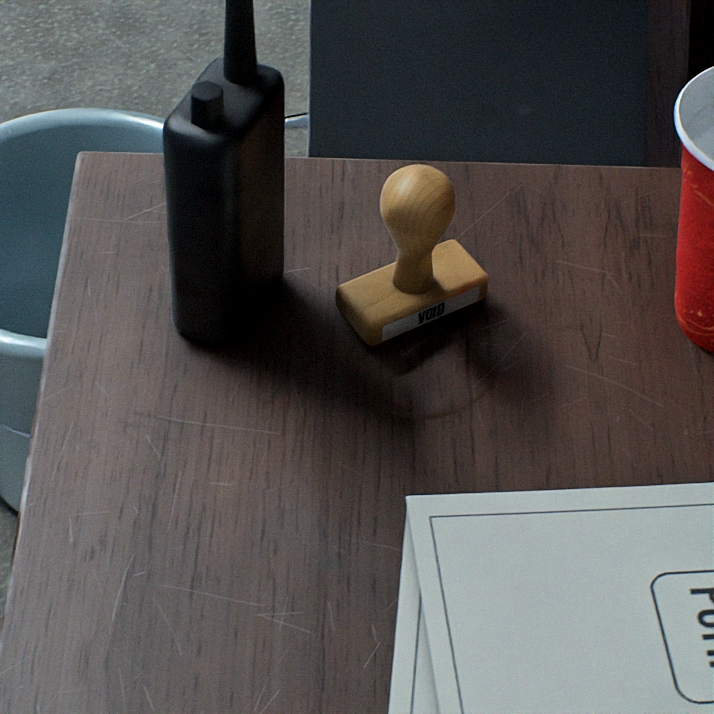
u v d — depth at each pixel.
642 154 1.479
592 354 0.886
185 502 0.829
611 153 1.480
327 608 0.793
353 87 1.446
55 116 1.724
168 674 0.772
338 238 0.935
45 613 0.791
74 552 0.811
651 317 0.901
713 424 0.859
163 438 0.852
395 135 1.475
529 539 0.809
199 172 0.815
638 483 0.837
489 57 1.422
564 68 1.427
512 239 0.935
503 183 0.961
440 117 1.462
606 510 0.820
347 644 0.782
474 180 0.962
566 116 1.457
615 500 0.824
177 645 0.781
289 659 0.777
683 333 0.895
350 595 0.798
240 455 0.846
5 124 1.716
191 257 0.852
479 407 0.865
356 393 0.870
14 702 0.763
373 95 1.450
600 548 0.807
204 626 0.787
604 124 1.461
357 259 0.926
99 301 0.907
